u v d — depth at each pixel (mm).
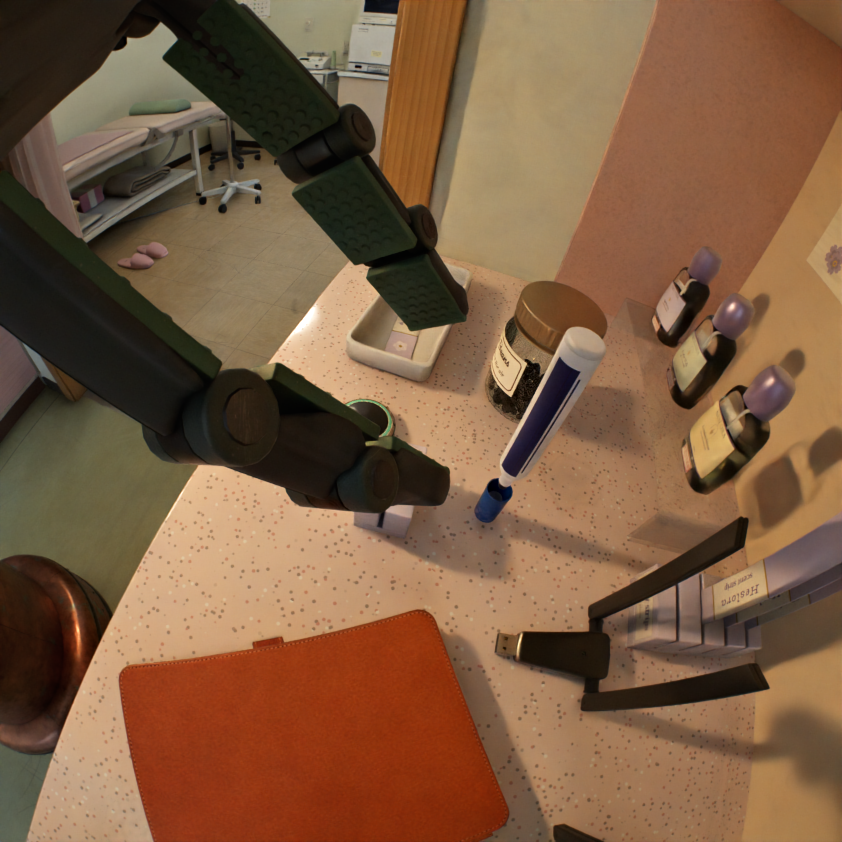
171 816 111
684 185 316
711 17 187
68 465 1043
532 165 369
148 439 65
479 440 307
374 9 1969
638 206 350
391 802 140
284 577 221
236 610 203
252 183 2356
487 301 426
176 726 144
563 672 198
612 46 254
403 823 133
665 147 296
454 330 385
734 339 254
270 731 154
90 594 748
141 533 977
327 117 85
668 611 202
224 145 2930
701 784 153
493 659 208
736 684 97
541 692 197
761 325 323
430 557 244
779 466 261
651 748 174
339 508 94
